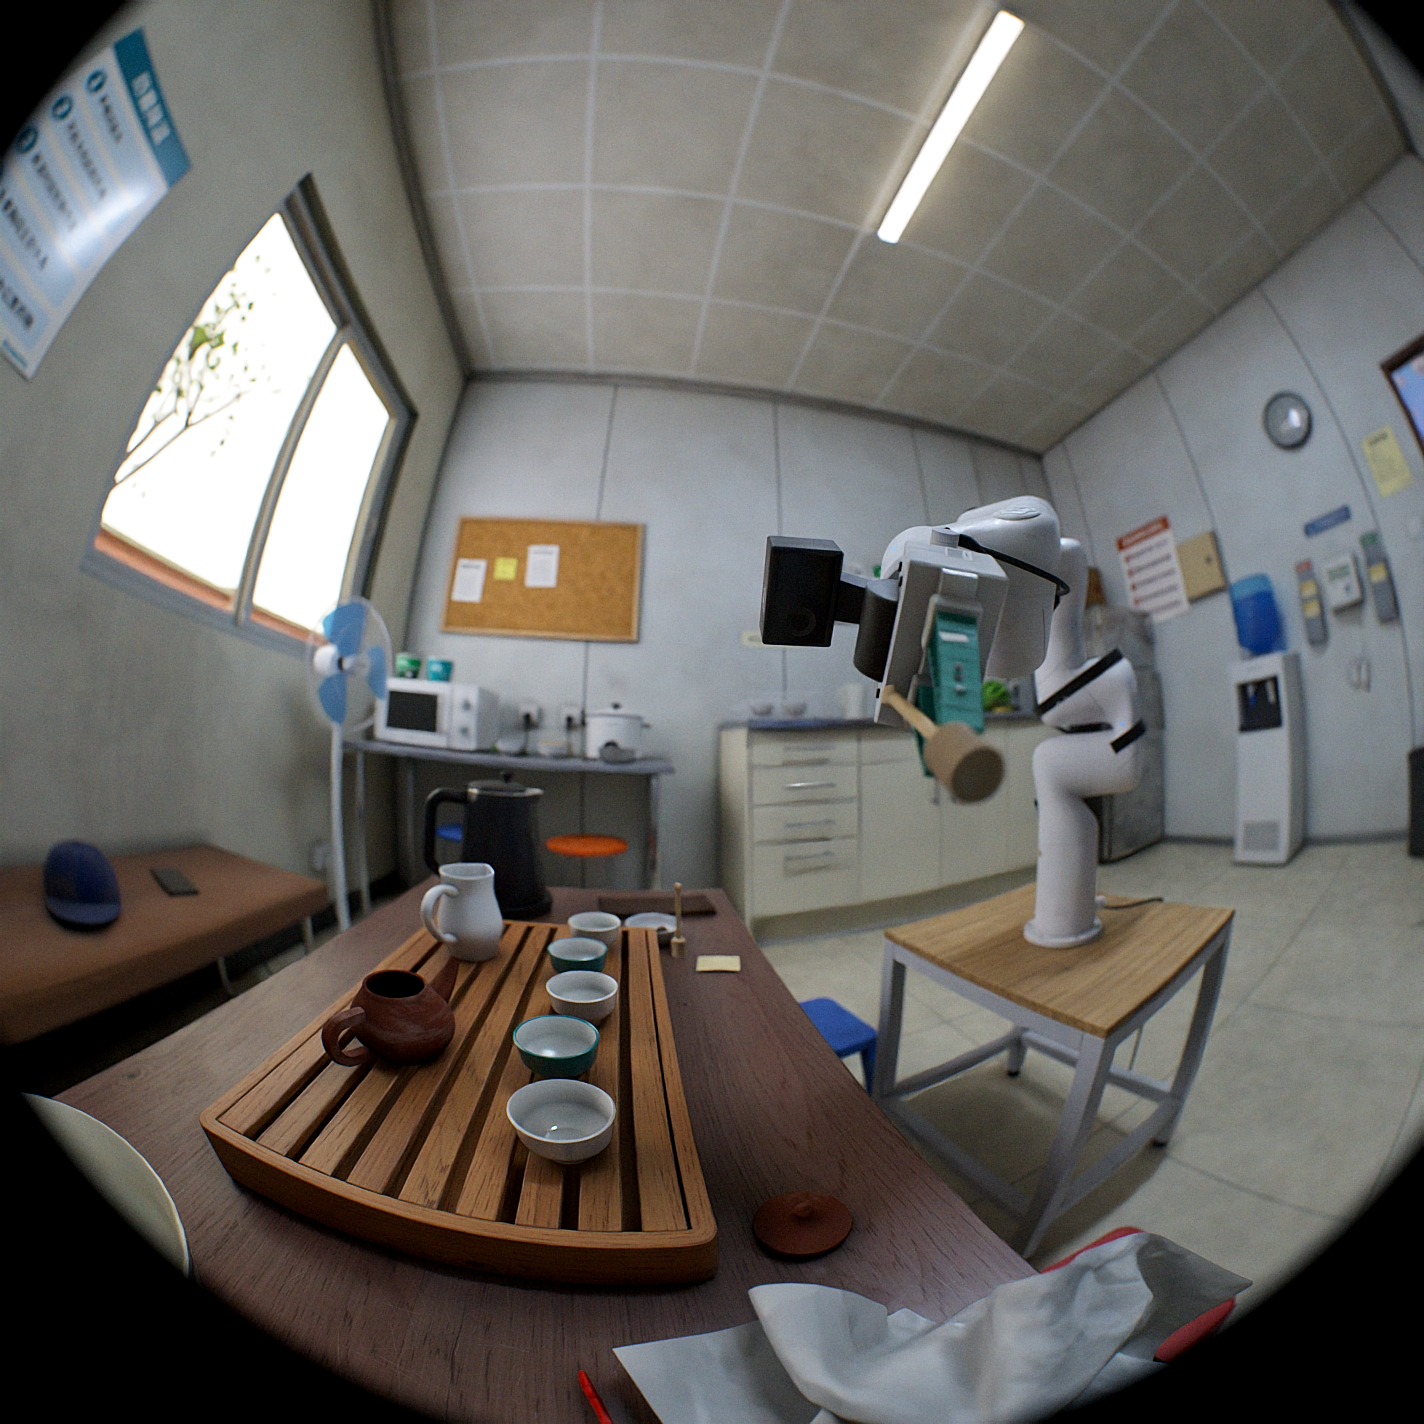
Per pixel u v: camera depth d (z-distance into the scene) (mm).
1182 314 1710
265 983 244
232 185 429
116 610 453
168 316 435
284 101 403
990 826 1902
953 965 524
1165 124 768
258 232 662
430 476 2248
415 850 1848
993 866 1855
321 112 561
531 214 1557
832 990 1235
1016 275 1822
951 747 144
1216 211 1025
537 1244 78
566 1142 138
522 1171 149
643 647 2357
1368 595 955
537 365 2536
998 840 1892
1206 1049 439
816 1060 321
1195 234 1206
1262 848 1196
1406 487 688
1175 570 2187
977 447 3221
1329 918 556
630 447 2620
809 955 1524
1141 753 526
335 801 1072
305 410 1176
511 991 343
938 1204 127
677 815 2182
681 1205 121
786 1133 222
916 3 668
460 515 2292
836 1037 716
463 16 600
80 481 311
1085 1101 256
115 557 481
